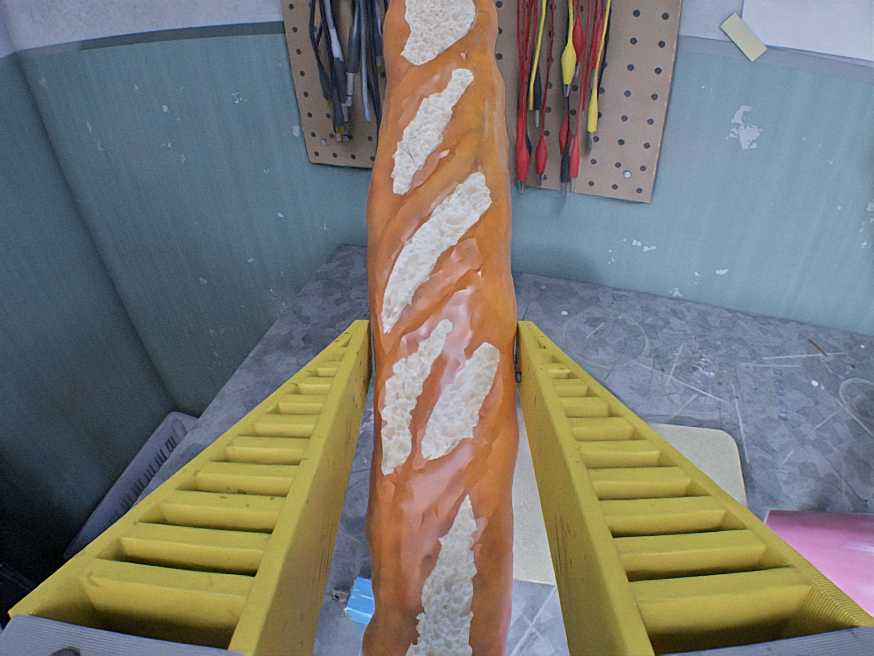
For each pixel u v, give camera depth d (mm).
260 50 606
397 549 130
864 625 54
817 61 420
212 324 1001
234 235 825
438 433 135
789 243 539
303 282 839
